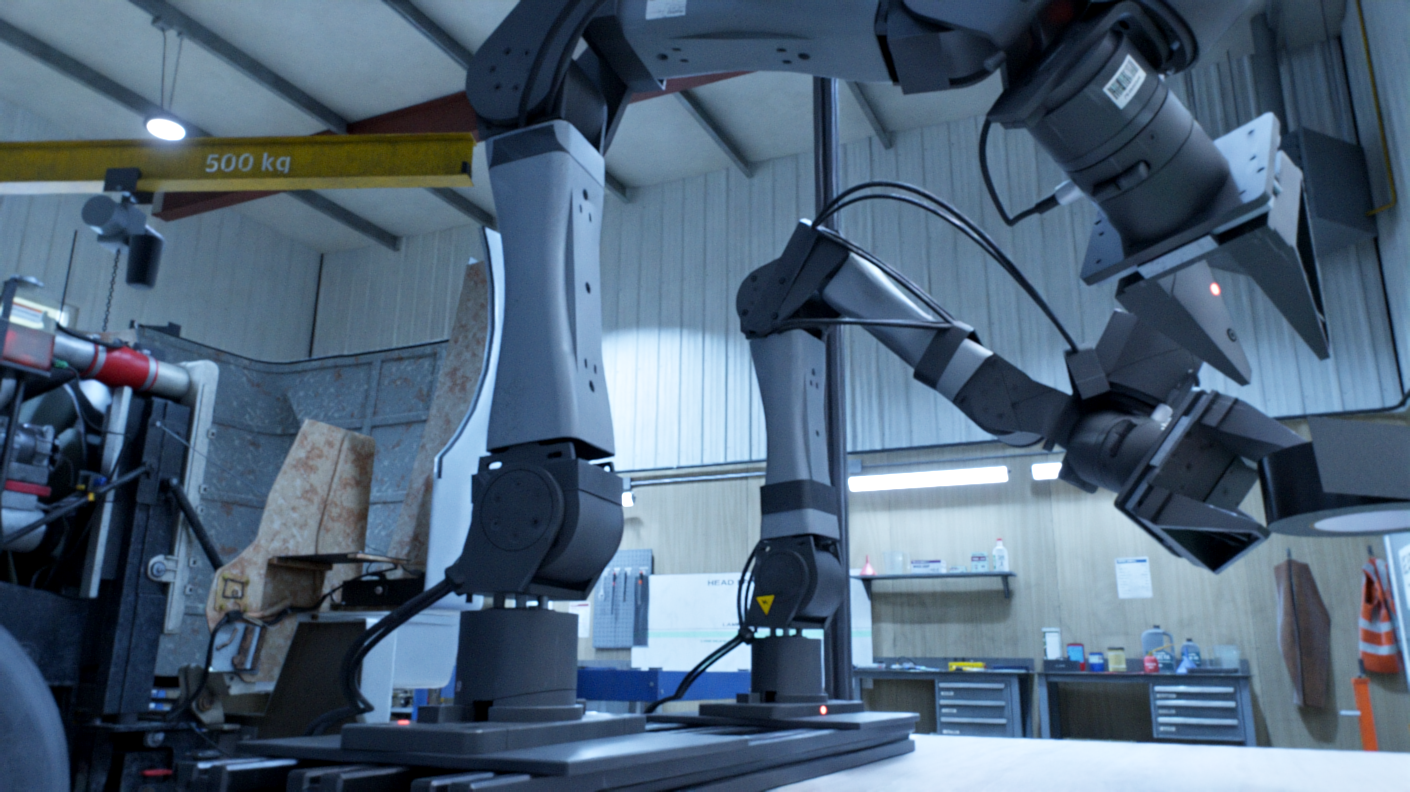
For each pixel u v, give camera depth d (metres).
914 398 8.100
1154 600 6.982
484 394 3.375
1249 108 7.531
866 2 0.532
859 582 7.866
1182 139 0.491
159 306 9.593
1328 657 6.470
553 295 0.554
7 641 2.035
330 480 3.430
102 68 7.990
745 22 0.561
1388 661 6.240
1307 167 6.220
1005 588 7.335
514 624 0.512
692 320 9.184
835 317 0.983
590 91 0.621
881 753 0.855
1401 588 3.584
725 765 0.574
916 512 7.848
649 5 0.581
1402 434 0.518
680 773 0.524
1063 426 0.786
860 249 0.901
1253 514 6.850
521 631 0.512
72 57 7.864
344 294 11.233
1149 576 7.030
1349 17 6.971
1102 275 0.538
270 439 4.982
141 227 5.368
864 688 7.689
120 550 2.897
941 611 7.583
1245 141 0.513
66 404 3.089
